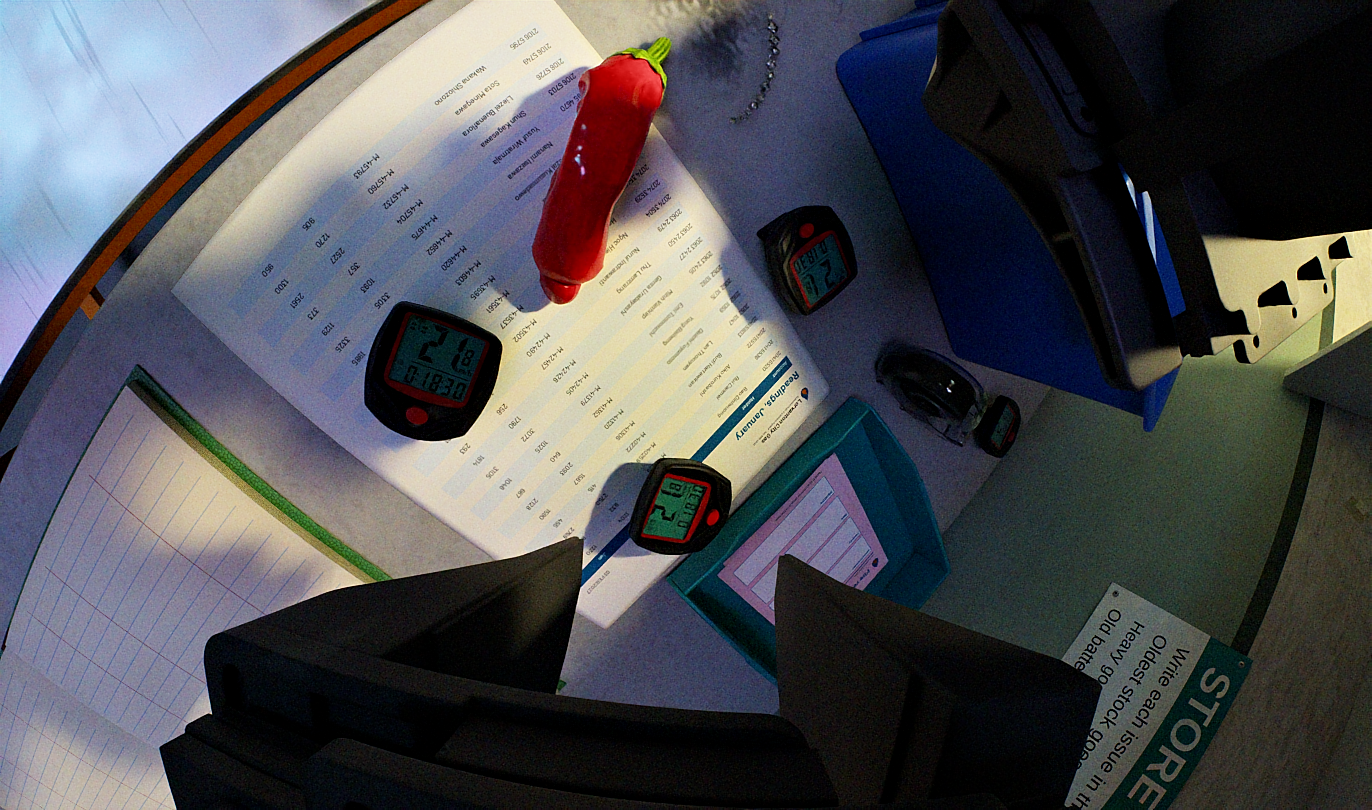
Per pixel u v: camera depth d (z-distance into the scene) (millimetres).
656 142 235
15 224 137
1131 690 278
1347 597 179
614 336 259
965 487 463
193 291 163
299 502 211
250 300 177
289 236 177
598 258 215
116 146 162
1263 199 51
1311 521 235
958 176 254
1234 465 319
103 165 161
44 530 143
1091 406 468
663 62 222
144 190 180
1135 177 71
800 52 250
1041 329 285
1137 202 165
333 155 175
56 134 136
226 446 188
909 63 218
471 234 213
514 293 230
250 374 186
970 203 262
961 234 287
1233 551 281
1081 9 61
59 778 147
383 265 200
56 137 137
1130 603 322
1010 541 436
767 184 269
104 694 164
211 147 212
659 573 320
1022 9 71
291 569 207
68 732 151
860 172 294
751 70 243
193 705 194
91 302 510
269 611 206
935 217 294
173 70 164
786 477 325
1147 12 56
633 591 315
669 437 291
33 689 138
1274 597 233
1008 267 274
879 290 330
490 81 193
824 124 272
